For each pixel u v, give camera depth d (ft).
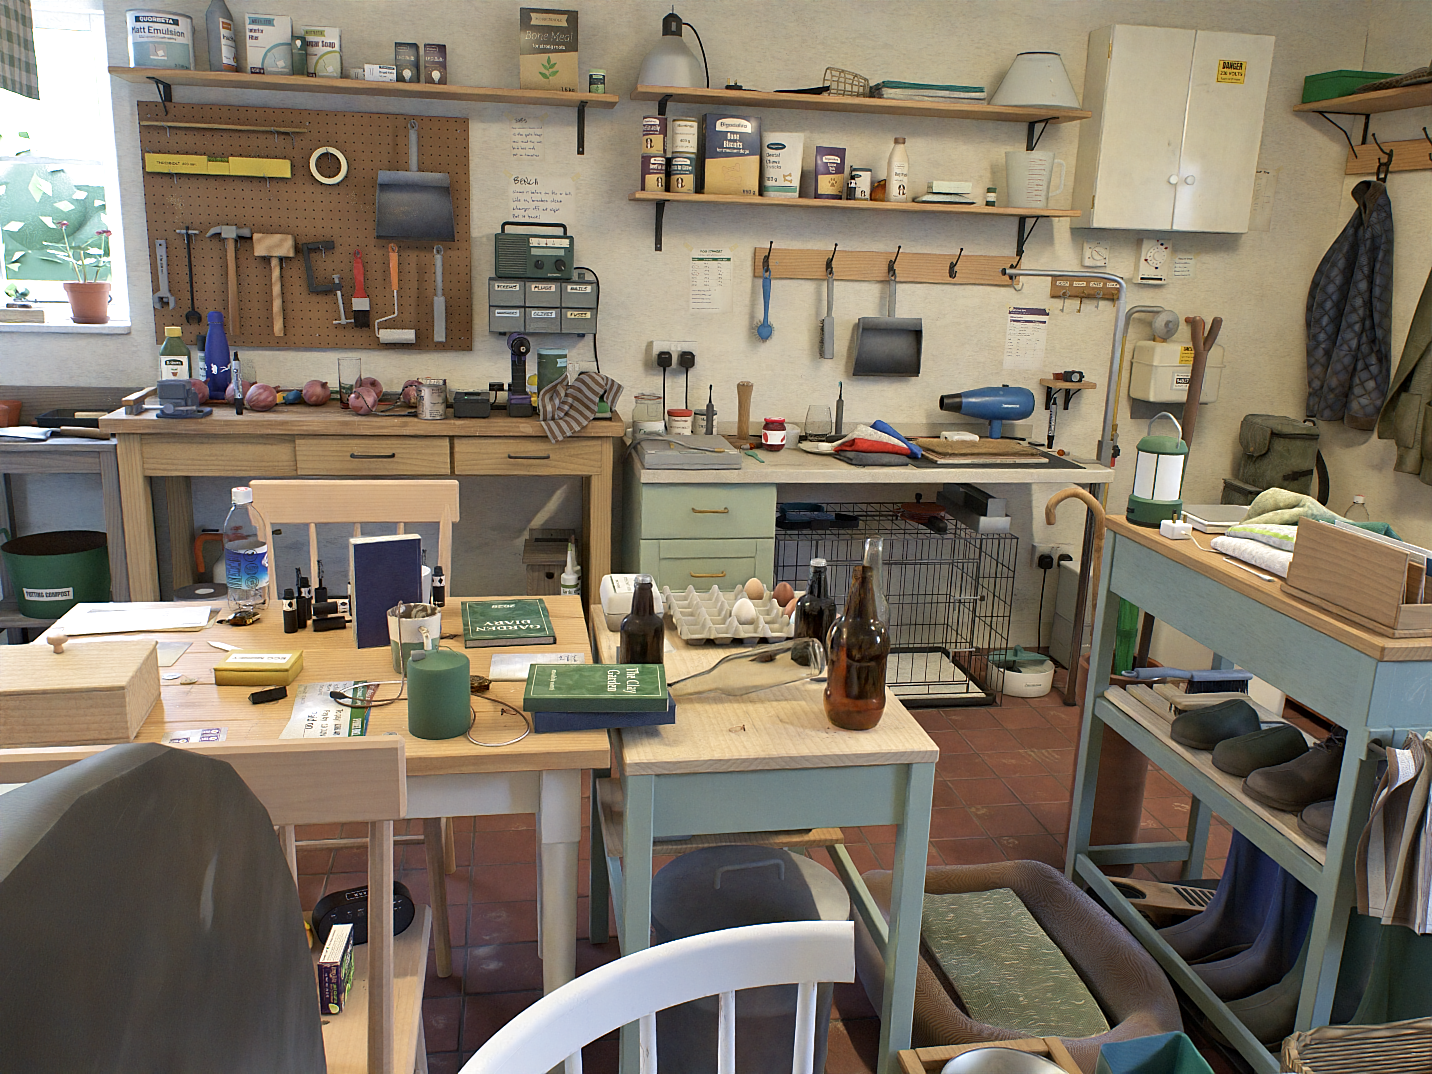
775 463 11.235
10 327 11.222
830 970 3.313
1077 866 8.472
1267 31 12.691
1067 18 12.294
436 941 7.336
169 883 0.460
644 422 11.762
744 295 12.443
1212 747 7.211
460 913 8.087
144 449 10.303
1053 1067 5.575
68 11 11.369
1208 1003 6.883
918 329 12.575
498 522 12.593
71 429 10.719
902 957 5.657
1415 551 5.692
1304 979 6.015
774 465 11.131
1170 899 8.231
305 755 3.818
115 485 10.810
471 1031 6.897
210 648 6.152
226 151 11.180
